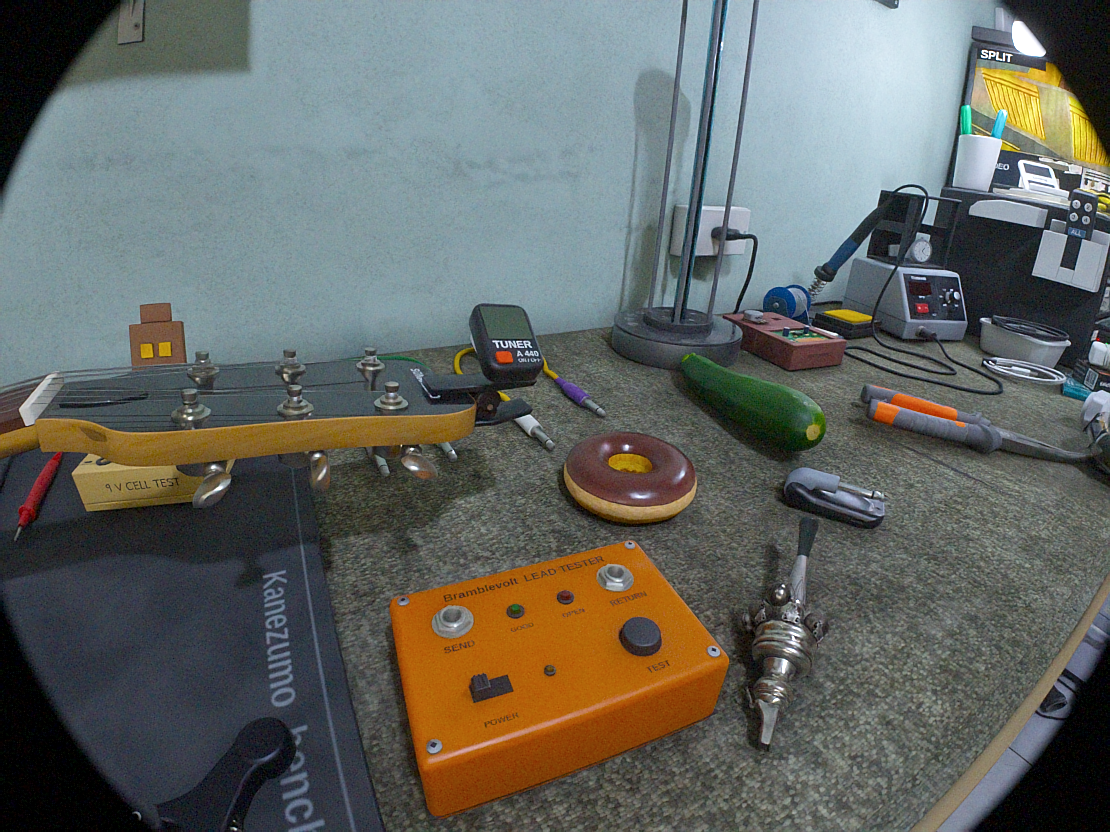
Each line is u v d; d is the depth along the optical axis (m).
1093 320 0.641
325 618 0.246
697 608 0.268
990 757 0.186
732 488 0.373
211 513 0.313
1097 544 0.310
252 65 0.435
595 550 0.243
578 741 0.172
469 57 0.523
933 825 0.163
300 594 0.259
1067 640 0.241
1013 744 0.893
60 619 0.221
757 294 0.873
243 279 0.506
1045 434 0.474
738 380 0.455
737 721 0.209
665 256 0.749
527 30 0.538
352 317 0.575
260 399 0.218
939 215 0.818
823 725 0.206
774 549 0.313
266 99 0.453
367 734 0.196
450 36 0.506
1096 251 0.596
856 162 0.867
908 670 0.230
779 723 0.207
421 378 0.270
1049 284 0.687
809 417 0.382
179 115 0.423
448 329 0.635
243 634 0.232
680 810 0.175
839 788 0.180
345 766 0.180
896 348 0.702
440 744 0.154
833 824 0.167
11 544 0.262
